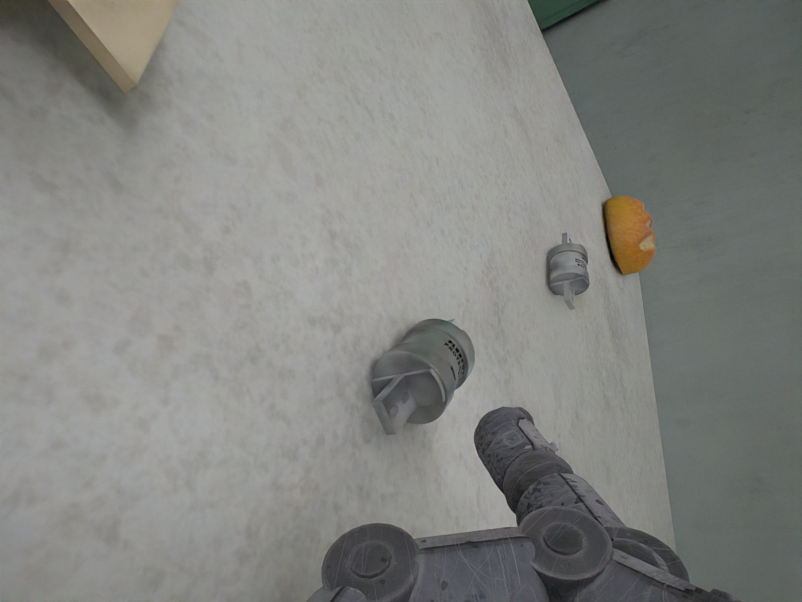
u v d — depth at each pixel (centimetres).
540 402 32.7
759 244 73.9
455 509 21.7
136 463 11.4
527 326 33.8
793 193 75.6
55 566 9.8
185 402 12.7
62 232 11.2
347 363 18.1
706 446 62.5
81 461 10.5
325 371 17.1
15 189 10.7
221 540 12.7
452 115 31.3
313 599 8.7
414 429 20.5
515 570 8.8
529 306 35.0
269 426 14.7
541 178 45.0
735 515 56.9
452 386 18.0
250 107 16.9
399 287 22.0
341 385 17.6
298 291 16.9
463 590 8.7
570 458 34.9
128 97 13.3
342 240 19.4
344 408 17.4
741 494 57.8
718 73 98.7
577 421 38.0
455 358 18.8
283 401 15.3
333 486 16.2
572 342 41.6
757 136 85.1
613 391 49.2
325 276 18.1
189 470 12.4
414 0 30.4
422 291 23.5
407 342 18.4
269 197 16.7
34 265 10.6
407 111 26.4
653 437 60.0
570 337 41.4
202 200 14.5
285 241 16.9
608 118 109.1
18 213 10.6
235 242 15.1
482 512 23.5
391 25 27.1
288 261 16.8
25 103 11.2
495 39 42.8
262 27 18.4
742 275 72.5
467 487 22.9
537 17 142.5
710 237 78.9
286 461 14.9
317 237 18.3
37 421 10.1
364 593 8.6
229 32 16.9
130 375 11.7
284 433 15.0
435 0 33.3
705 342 69.9
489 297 29.7
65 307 10.9
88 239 11.7
